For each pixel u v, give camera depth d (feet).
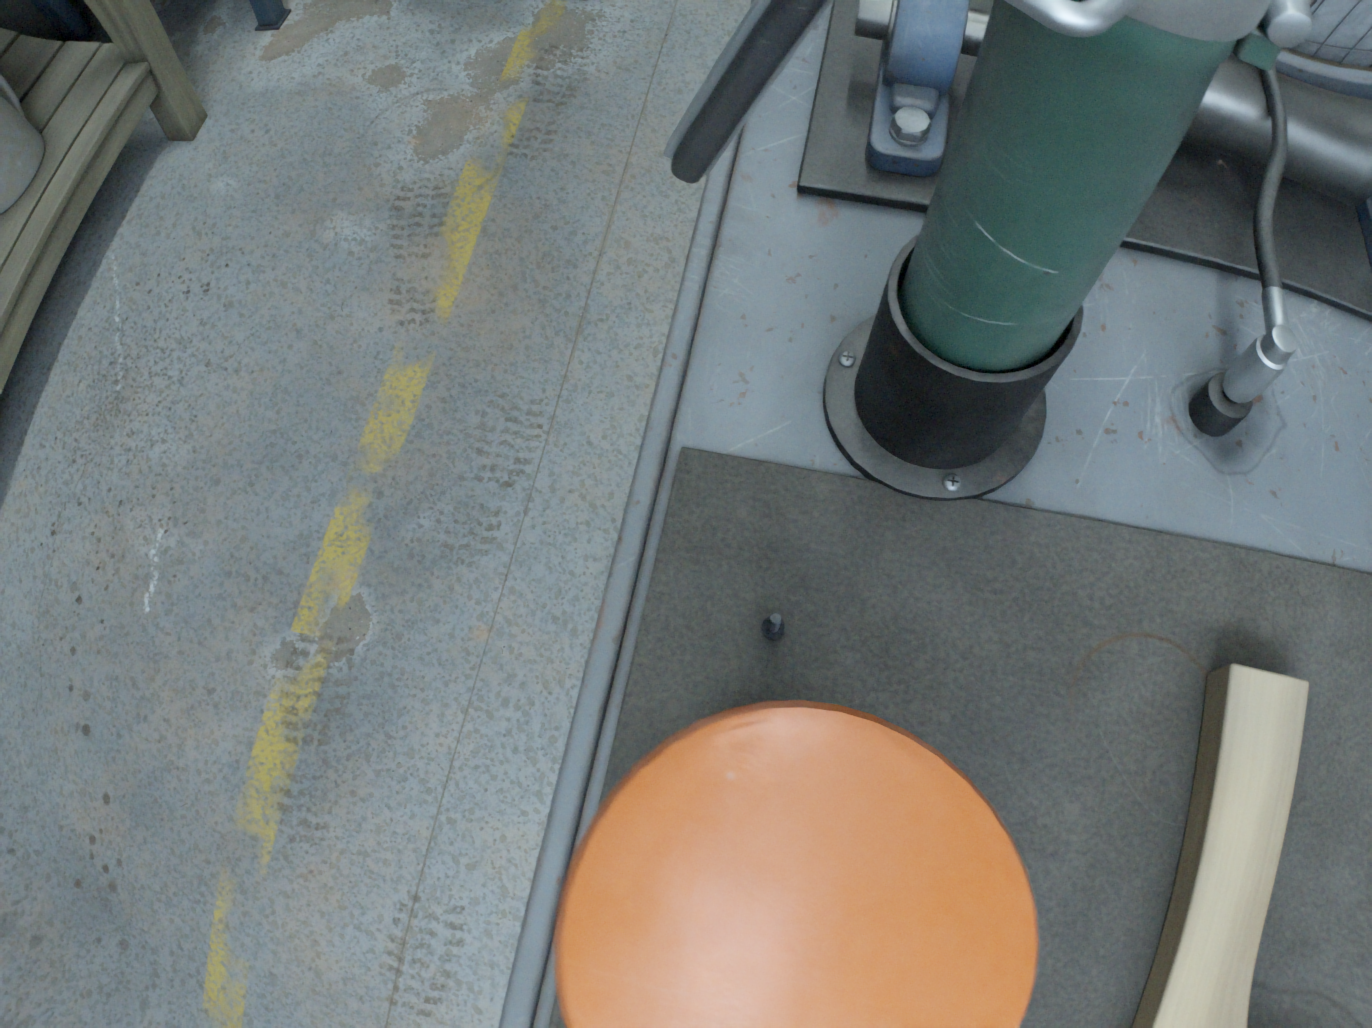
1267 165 1.245
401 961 3.382
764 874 0.360
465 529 4.055
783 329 1.387
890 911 0.354
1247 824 1.022
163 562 4.010
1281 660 1.171
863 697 1.166
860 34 1.446
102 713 3.739
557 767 3.663
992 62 0.726
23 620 3.895
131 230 4.751
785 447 1.312
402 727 3.730
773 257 1.437
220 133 4.996
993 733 1.147
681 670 1.182
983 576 1.225
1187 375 1.349
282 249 4.651
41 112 4.171
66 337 4.497
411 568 3.989
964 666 1.179
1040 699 1.162
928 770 0.376
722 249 1.444
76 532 4.069
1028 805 1.113
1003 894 0.355
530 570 3.978
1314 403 1.331
